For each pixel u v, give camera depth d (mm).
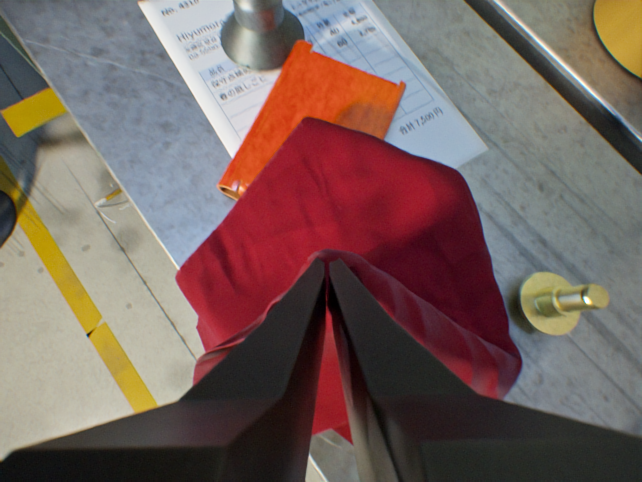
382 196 196
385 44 252
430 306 143
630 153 252
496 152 236
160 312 902
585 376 201
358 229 194
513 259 216
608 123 257
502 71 255
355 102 214
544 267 217
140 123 220
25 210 942
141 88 227
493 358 160
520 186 230
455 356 144
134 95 225
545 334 205
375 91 217
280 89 213
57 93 221
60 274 906
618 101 256
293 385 63
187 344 887
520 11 272
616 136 255
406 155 195
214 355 150
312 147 191
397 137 232
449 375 59
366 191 194
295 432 67
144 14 242
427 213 198
